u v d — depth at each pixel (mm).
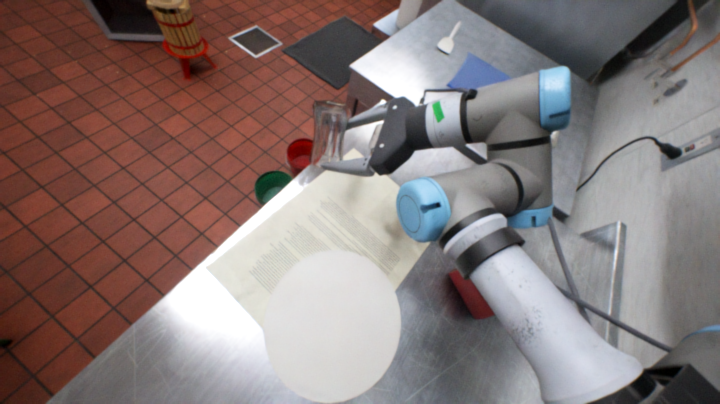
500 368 487
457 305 524
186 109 1634
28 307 1046
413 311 499
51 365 986
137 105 1570
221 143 1580
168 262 1228
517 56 1052
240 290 450
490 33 1092
